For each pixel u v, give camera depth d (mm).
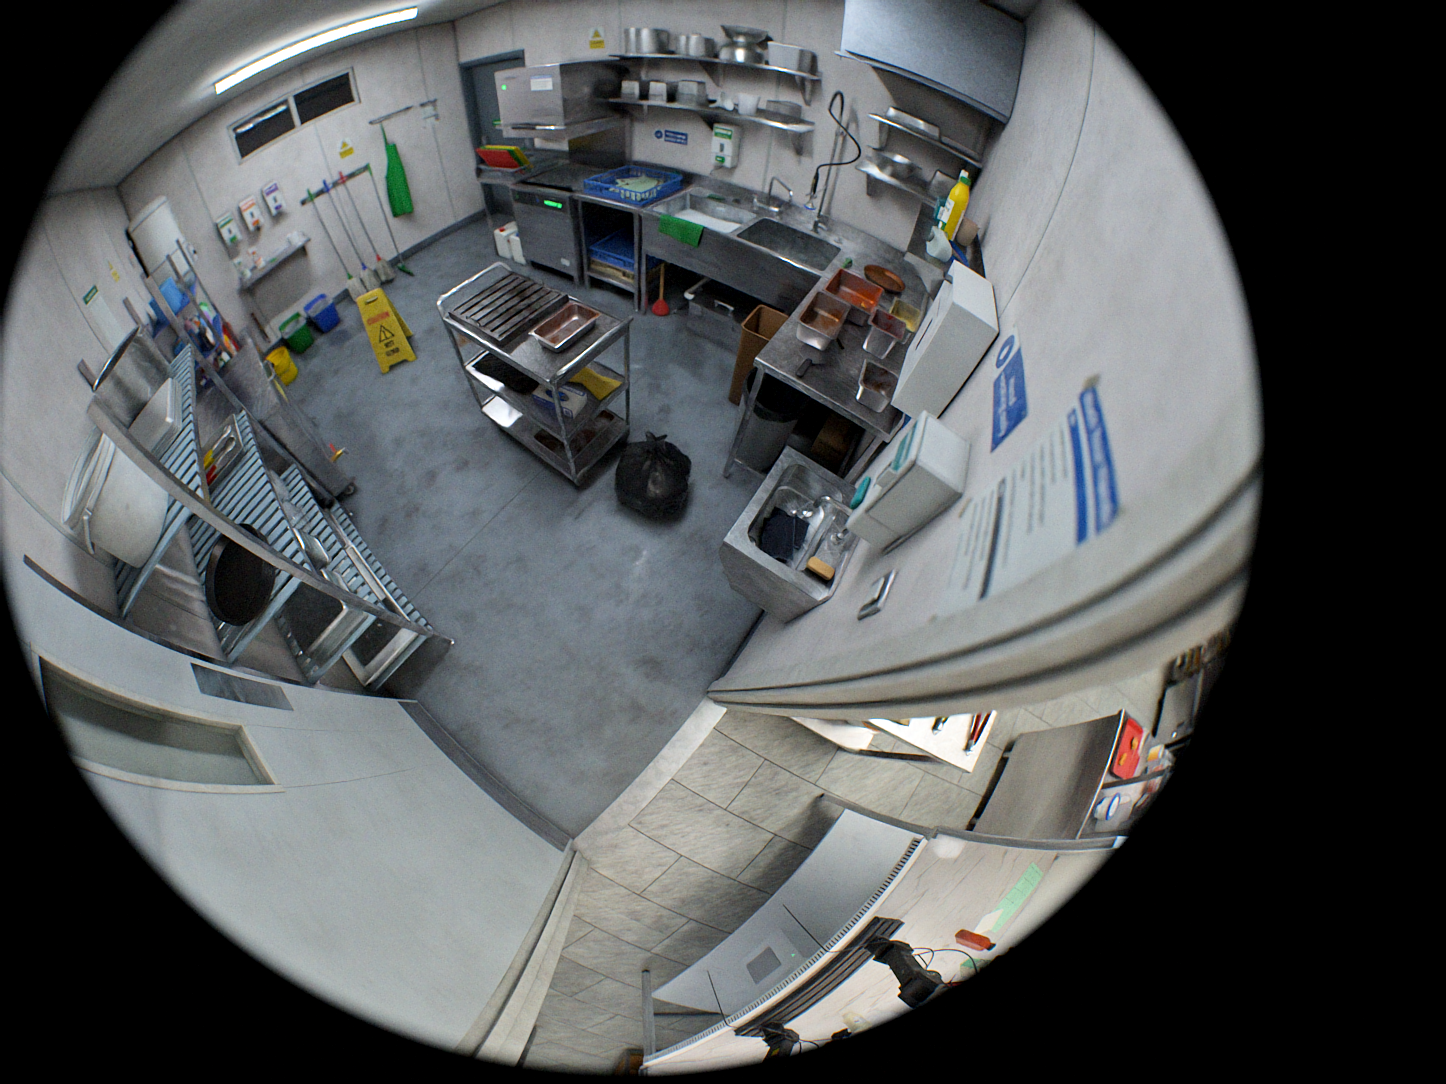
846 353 1506
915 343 917
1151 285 108
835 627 735
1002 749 1092
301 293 3000
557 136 2140
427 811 756
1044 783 597
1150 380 120
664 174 2654
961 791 1026
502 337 1556
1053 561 209
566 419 1800
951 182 1313
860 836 910
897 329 1456
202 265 1898
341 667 1342
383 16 1181
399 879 396
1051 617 172
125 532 340
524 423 2224
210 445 1086
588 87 1944
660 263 2928
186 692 354
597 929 836
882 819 756
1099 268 213
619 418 2231
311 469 1759
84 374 427
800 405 1903
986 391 562
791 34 1308
